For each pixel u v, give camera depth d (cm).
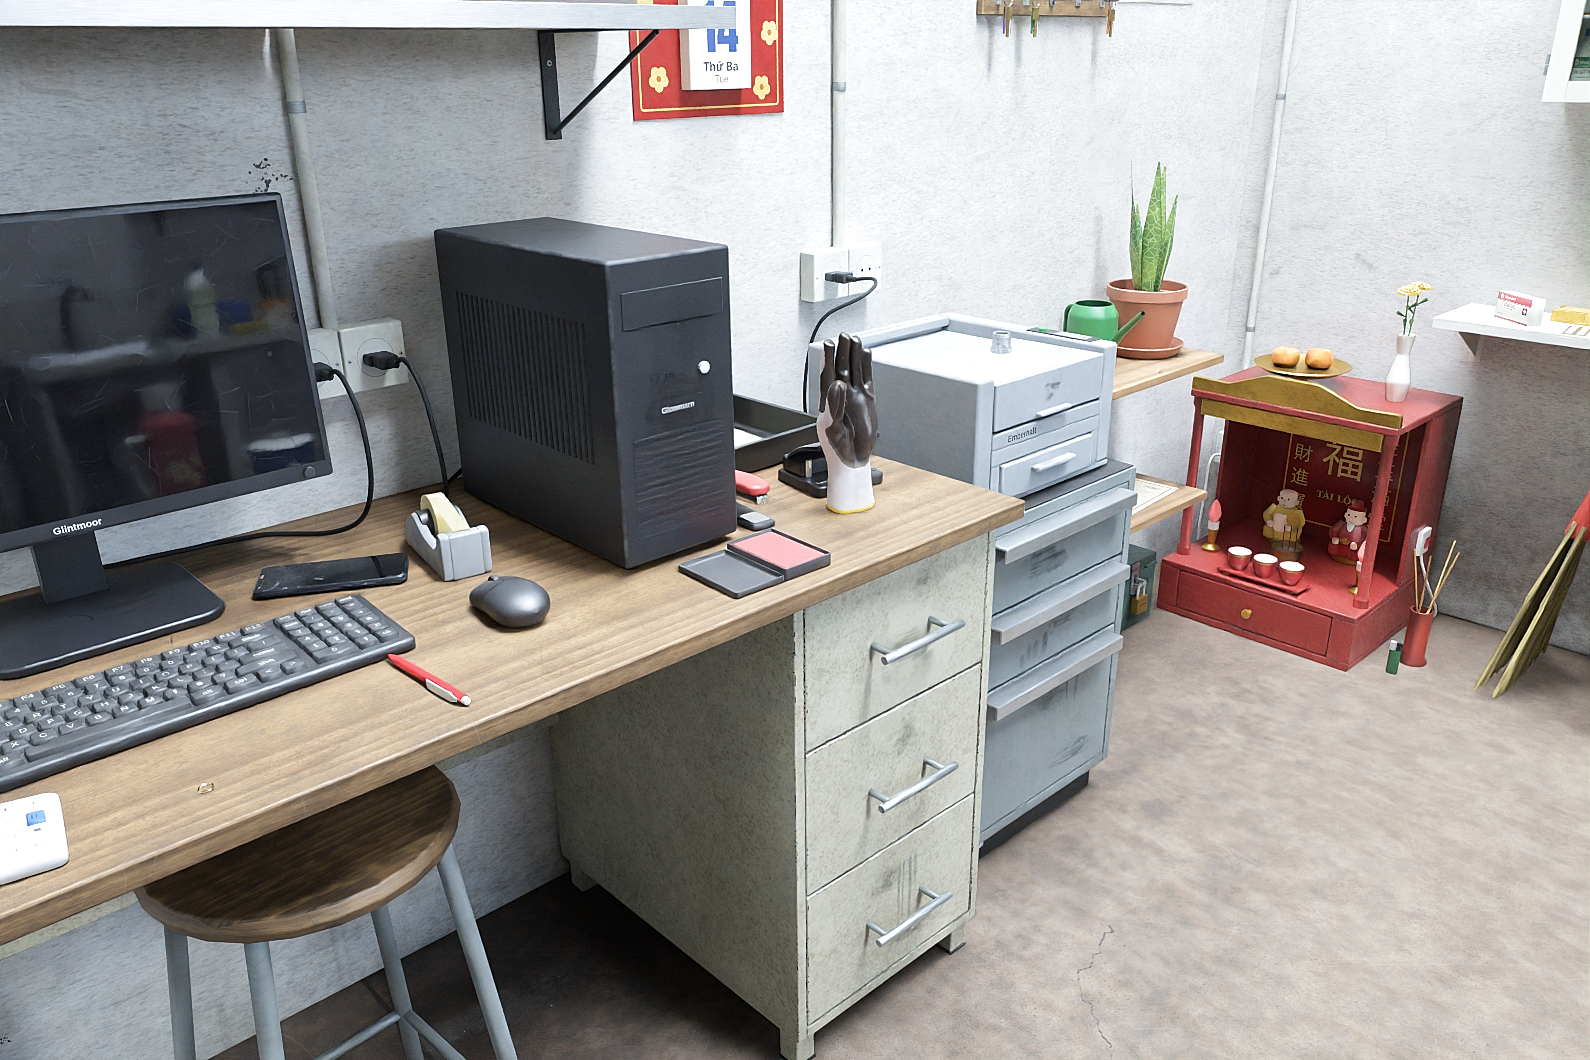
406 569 139.1
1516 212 263.9
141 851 91.8
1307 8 284.3
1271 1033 172.1
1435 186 274.3
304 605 132.7
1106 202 266.2
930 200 226.3
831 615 144.2
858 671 150.7
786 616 134.3
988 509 158.0
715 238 193.4
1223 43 282.0
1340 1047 169.5
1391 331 289.6
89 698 109.3
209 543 148.6
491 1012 129.2
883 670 154.3
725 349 139.6
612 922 195.7
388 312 159.0
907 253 225.8
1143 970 184.1
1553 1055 167.8
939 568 156.8
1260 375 296.3
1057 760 213.5
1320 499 307.0
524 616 125.2
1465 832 215.4
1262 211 302.9
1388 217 283.3
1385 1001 177.6
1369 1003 177.3
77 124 129.5
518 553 145.9
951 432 180.3
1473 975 182.3
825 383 150.7
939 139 223.6
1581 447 266.6
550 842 203.1
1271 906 197.5
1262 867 206.9
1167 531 326.9
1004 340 195.0
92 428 122.3
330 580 136.3
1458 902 197.9
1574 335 243.6
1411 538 277.3
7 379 116.4
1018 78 234.6
